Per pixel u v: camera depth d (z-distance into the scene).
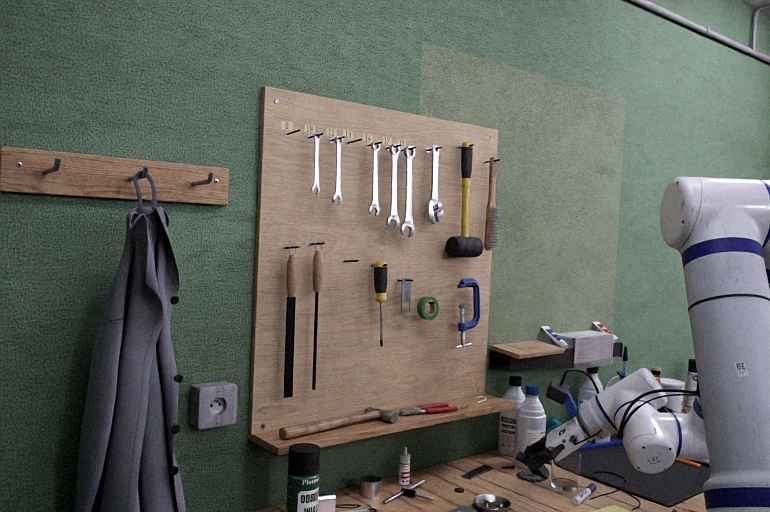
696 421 1.523
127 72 1.364
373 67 1.751
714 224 1.199
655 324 2.702
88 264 1.337
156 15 1.394
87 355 1.345
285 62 1.588
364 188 1.731
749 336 1.110
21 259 1.262
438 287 1.915
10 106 1.237
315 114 1.627
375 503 1.673
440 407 1.860
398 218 1.751
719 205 1.204
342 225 1.695
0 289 1.243
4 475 1.264
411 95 1.837
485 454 2.079
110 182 1.335
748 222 1.197
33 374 1.286
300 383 1.642
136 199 1.370
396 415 1.697
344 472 1.764
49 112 1.278
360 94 1.730
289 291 1.564
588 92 2.337
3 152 1.216
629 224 2.544
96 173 1.318
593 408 1.676
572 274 2.337
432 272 1.897
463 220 1.903
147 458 1.273
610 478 1.909
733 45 2.941
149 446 1.275
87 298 1.339
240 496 1.577
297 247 1.553
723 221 1.194
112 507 1.232
